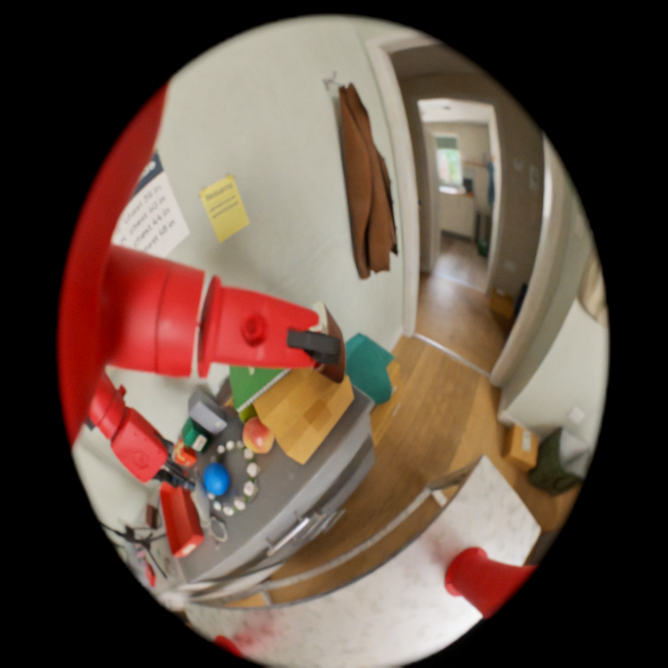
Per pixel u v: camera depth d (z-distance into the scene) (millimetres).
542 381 405
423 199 1512
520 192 548
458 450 808
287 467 343
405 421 1065
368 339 955
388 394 751
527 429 551
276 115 271
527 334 565
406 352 1412
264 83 171
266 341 115
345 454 431
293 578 480
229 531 245
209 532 234
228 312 93
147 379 287
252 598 400
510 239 928
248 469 325
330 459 338
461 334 1333
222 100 140
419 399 1126
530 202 502
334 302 771
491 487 221
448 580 123
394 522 608
